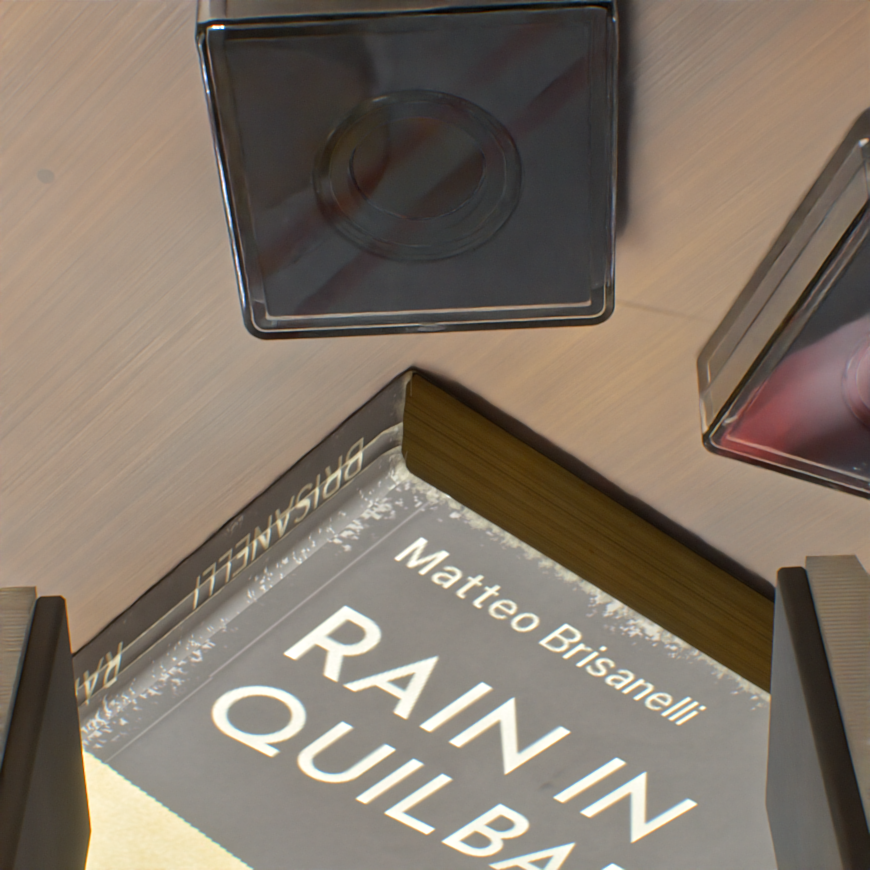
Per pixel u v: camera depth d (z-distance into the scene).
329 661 0.272
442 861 0.309
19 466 0.267
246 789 0.295
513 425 0.261
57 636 0.145
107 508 0.273
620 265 0.241
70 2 0.214
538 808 0.298
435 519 0.251
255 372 0.254
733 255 0.240
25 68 0.220
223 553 0.271
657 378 0.255
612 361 0.253
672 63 0.219
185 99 0.223
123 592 0.286
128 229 0.237
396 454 0.247
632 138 0.227
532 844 0.305
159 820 0.301
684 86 0.222
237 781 0.293
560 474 0.265
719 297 0.245
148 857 0.308
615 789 0.294
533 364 0.253
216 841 0.305
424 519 0.251
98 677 0.286
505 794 0.296
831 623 0.142
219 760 0.289
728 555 0.280
